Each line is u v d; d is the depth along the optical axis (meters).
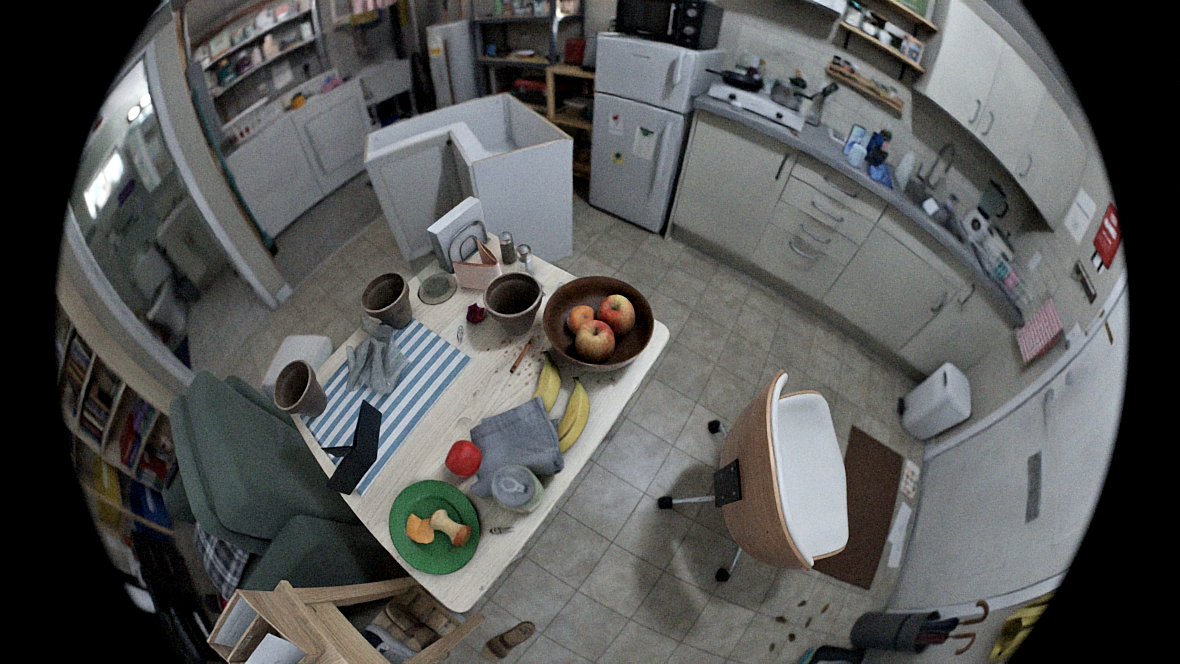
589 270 1.816
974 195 0.895
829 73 1.122
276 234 1.954
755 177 1.368
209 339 1.373
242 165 1.363
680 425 1.340
